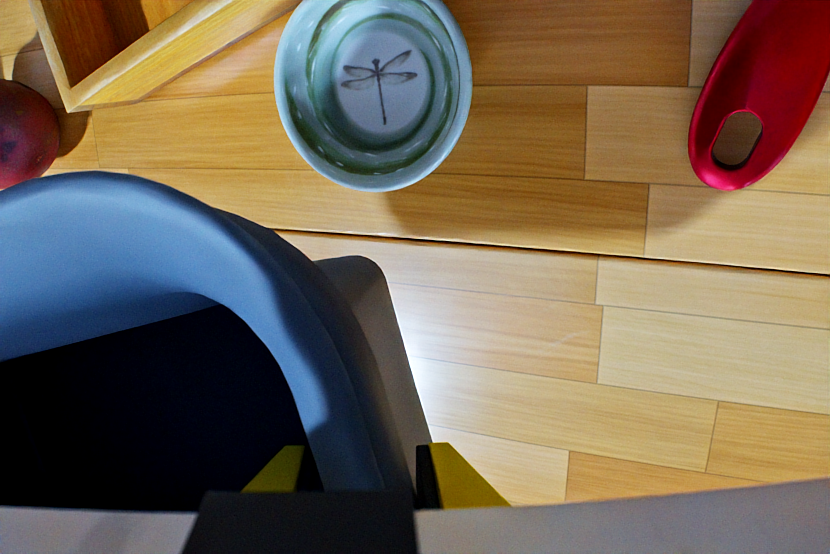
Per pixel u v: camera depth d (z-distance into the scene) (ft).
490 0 0.826
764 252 0.789
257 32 0.983
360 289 0.487
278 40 0.973
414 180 0.877
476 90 0.876
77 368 0.723
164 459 0.725
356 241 1.035
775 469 0.871
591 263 0.890
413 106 0.891
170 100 1.098
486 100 0.875
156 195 0.201
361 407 0.245
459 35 0.785
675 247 0.835
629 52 0.778
